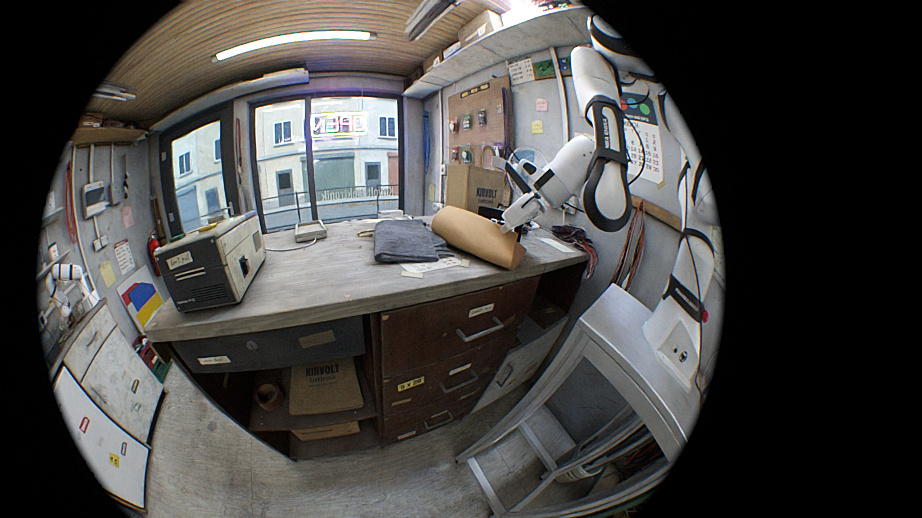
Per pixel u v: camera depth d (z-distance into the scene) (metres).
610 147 0.108
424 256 0.391
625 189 0.114
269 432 0.569
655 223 0.196
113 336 0.385
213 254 0.218
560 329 0.735
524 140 0.743
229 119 1.074
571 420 0.603
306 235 0.539
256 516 0.343
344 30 0.555
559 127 0.498
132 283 0.835
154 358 0.824
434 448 0.763
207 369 0.286
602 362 0.172
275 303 0.280
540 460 0.536
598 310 0.235
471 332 0.424
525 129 0.700
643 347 0.120
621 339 0.159
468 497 0.492
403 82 1.347
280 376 0.651
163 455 0.364
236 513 0.311
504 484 0.498
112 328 0.389
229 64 0.534
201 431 0.660
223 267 0.232
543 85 0.428
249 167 1.431
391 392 0.452
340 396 0.575
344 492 0.565
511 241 0.410
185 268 0.208
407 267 0.376
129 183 0.627
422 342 0.384
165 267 0.192
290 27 0.402
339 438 0.752
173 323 0.219
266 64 0.747
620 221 0.141
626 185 0.111
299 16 0.320
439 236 0.459
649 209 0.206
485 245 0.381
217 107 0.943
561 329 0.745
